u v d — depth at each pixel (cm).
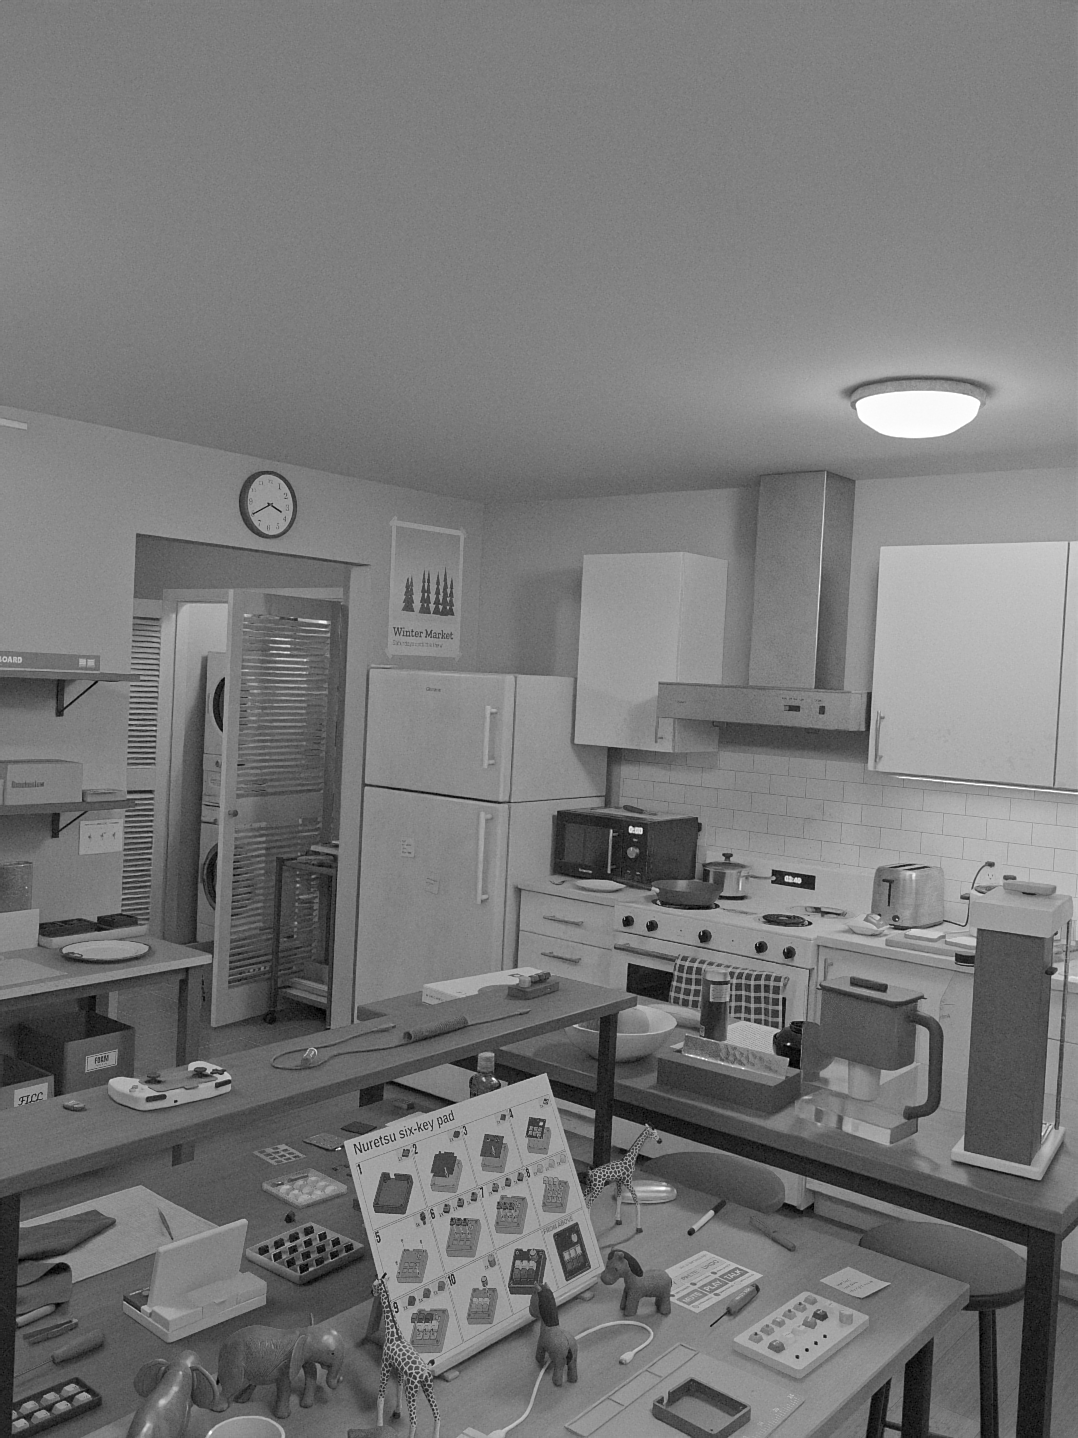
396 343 296.5
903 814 444.6
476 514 566.9
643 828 463.1
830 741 462.4
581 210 206.4
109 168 198.4
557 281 244.1
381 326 282.4
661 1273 180.3
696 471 454.8
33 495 404.3
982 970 203.8
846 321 261.1
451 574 556.0
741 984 400.5
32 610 406.2
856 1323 177.7
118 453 426.8
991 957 203.0
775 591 450.2
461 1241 172.0
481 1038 200.5
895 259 222.4
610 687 484.3
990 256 218.5
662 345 286.8
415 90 166.6
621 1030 256.0
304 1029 582.3
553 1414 154.2
